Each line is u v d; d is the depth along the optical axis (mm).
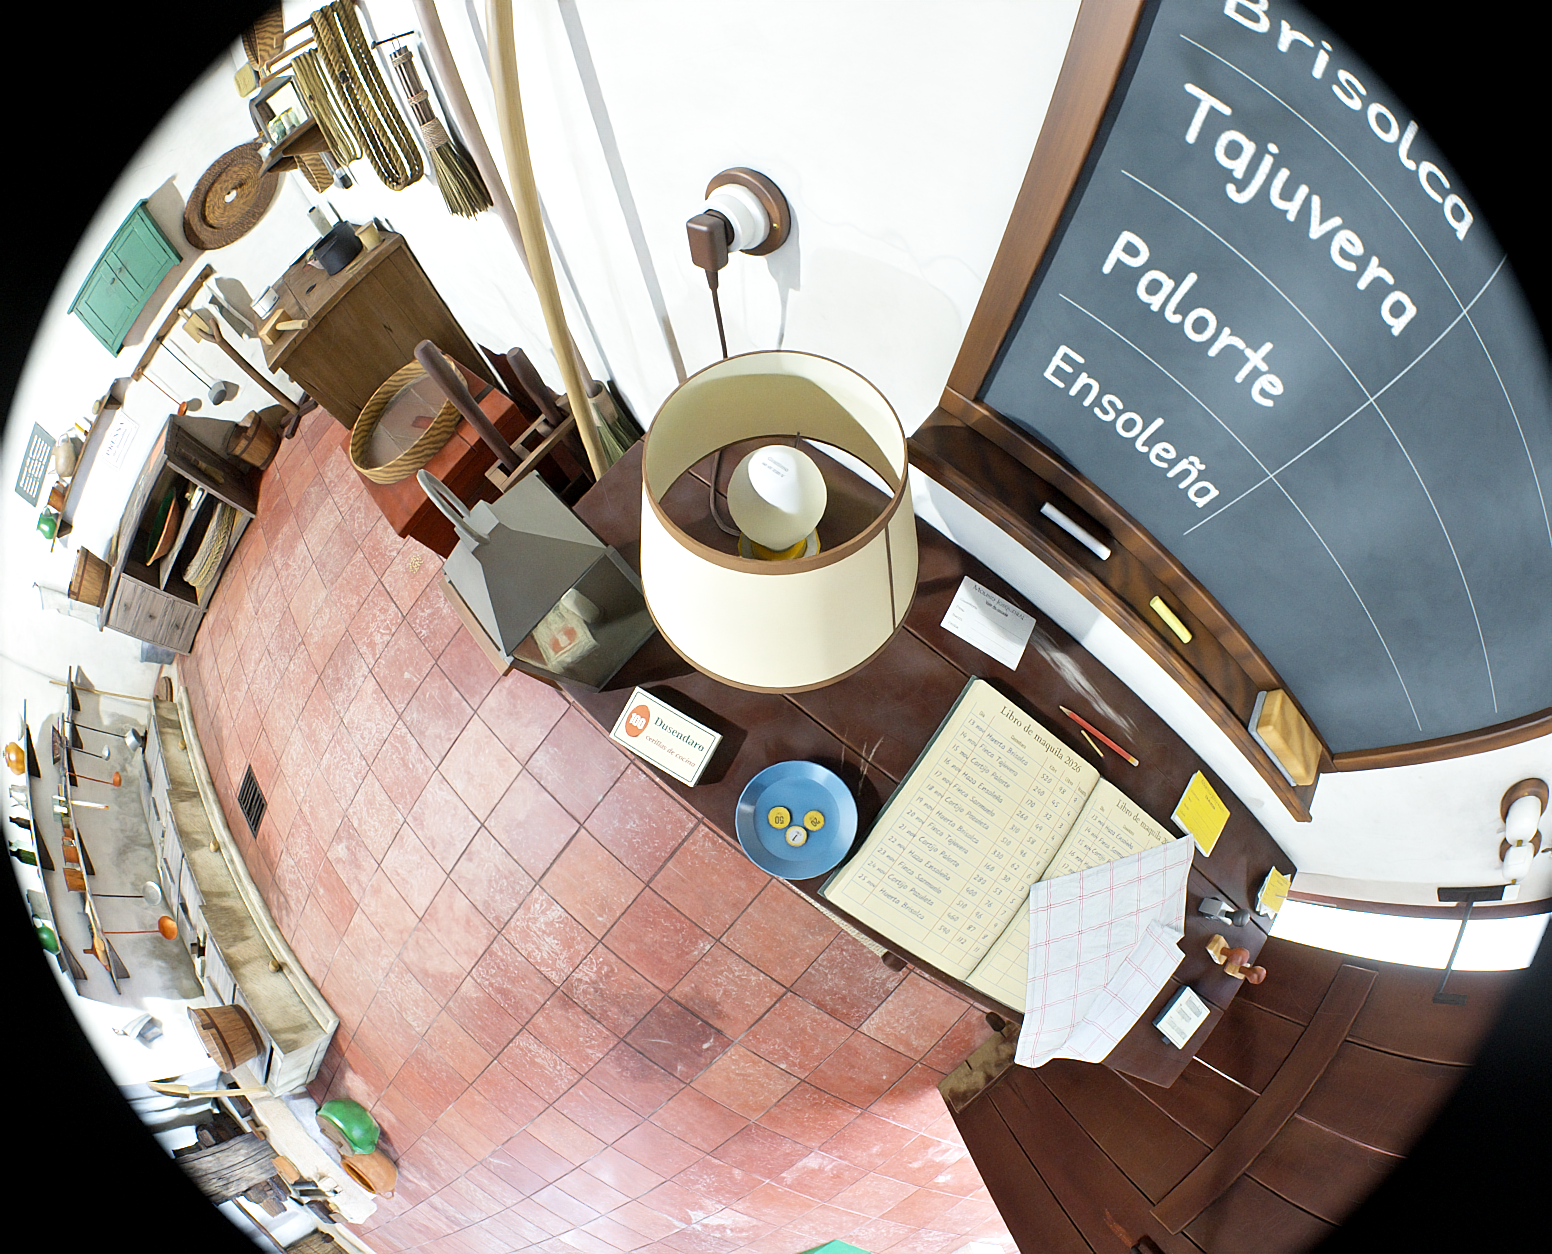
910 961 472
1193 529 291
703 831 1236
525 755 1277
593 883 1192
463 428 1011
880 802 519
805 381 275
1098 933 456
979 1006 1096
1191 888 476
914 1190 882
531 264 396
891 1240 786
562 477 1396
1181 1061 393
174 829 792
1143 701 548
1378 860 267
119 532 662
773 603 238
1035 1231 323
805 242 336
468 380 1055
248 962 779
